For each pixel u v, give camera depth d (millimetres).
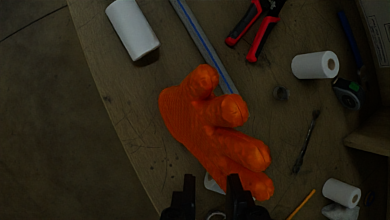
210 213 483
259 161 198
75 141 1239
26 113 1149
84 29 404
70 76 1212
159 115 453
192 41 461
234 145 224
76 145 1242
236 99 205
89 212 1275
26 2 1097
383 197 695
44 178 1193
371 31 578
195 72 235
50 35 1162
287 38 519
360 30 594
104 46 417
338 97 566
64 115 1215
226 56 481
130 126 439
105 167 1292
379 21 535
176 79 457
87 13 403
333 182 559
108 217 1308
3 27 1066
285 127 530
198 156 354
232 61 485
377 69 612
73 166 1241
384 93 616
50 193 1205
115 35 421
